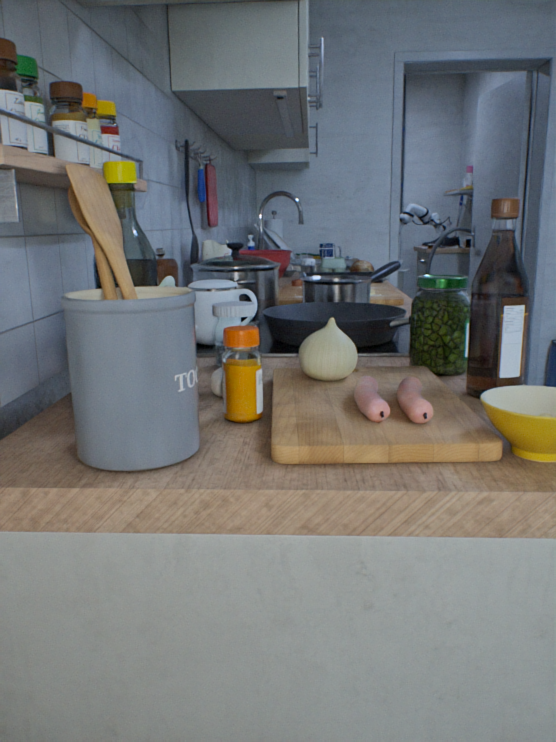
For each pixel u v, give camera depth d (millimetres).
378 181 3807
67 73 869
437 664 547
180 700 570
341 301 1365
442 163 6102
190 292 585
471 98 5680
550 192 3756
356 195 3832
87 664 567
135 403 545
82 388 553
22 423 701
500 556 521
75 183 617
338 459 571
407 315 1478
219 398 795
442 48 3625
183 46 1485
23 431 678
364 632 544
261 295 1374
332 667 554
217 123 2005
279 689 562
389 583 532
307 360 782
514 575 525
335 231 3886
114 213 650
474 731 560
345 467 565
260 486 527
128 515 532
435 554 524
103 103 871
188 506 527
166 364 550
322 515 522
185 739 579
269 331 1255
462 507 514
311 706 564
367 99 3707
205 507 526
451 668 547
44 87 794
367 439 582
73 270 890
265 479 541
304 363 787
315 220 3878
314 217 3874
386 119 3726
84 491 529
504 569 524
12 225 709
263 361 1006
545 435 542
